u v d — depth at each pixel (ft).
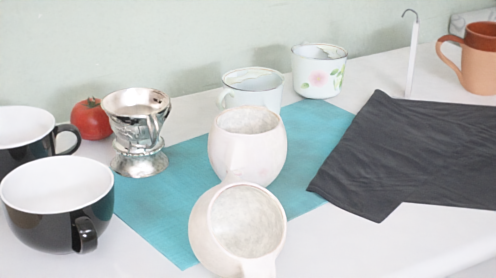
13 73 3.637
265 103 3.345
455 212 2.876
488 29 3.931
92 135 3.307
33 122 3.148
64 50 3.723
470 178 3.103
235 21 4.175
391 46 4.881
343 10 4.545
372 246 2.670
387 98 3.747
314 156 3.251
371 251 2.642
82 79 3.840
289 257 2.606
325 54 3.913
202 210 2.331
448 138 3.421
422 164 3.192
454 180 3.087
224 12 4.113
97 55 3.827
